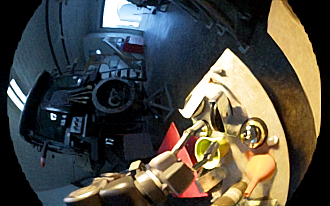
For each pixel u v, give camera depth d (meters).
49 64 1.881
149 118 3.251
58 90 0.960
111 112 1.092
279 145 0.080
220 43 0.691
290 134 0.158
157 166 0.084
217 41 0.719
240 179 0.150
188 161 0.462
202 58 0.950
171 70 1.704
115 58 6.010
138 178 0.072
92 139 0.857
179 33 1.400
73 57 4.133
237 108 0.212
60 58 2.703
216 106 0.192
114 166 1.372
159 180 0.073
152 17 4.003
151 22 4.081
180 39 1.379
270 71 0.314
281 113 0.249
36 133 0.450
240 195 0.098
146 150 0.999
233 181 0.170
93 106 1.671
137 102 1.509
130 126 1.804
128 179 0.071
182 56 1.344
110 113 1.090
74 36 3.351
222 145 0.204
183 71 1.328
